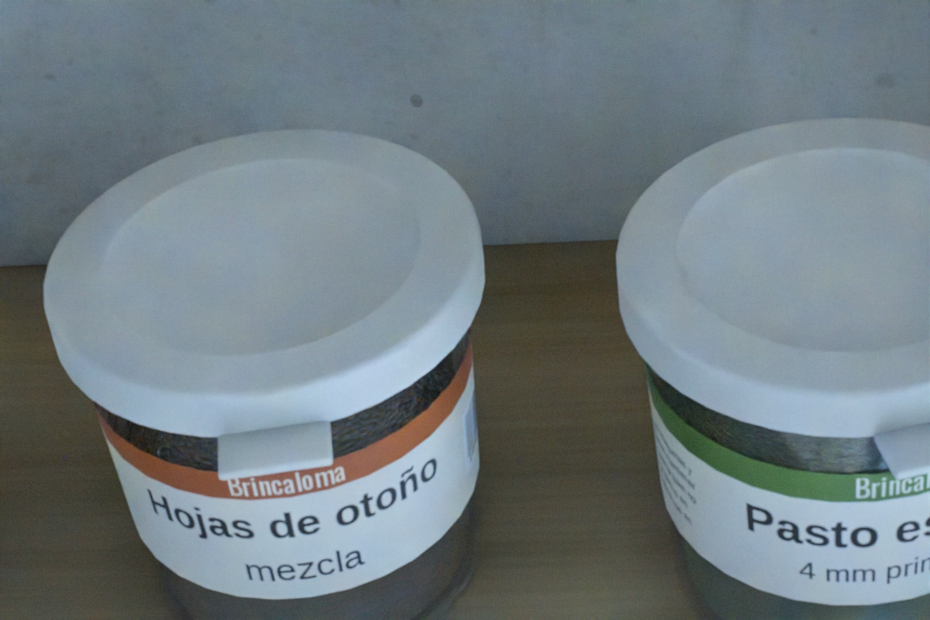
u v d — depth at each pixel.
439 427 0.463
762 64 0.566
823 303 0.433
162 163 0.492
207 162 0.491
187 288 0.457
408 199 0.472
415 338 0.437
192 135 0.591
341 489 0.453
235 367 0.434
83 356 0.442
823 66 0.566
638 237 0.454
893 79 0.567
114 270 0.465
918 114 0.573
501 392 0.555
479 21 0.563
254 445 0.429
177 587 0.499
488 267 0.596
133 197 0.483
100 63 0.578
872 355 0.418
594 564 0.505
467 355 0.471
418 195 0.473
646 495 0.521
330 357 0.433
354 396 0.434
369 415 0.483
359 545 0.465
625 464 0.530
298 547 0.460
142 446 0.485
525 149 0.587
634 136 0.583
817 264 0.443
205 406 0.430
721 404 0.424
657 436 0.467
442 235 0.461
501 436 0.542
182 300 0.454
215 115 0.587
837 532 0.439
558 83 0.574
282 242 0.467
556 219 0.601
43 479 0.547
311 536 0.459
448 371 0.495
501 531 0.517
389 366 0.435
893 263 0.441
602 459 0.532
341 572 0.468
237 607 0.482
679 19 0.560
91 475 0.546
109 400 0.441
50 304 0.456
